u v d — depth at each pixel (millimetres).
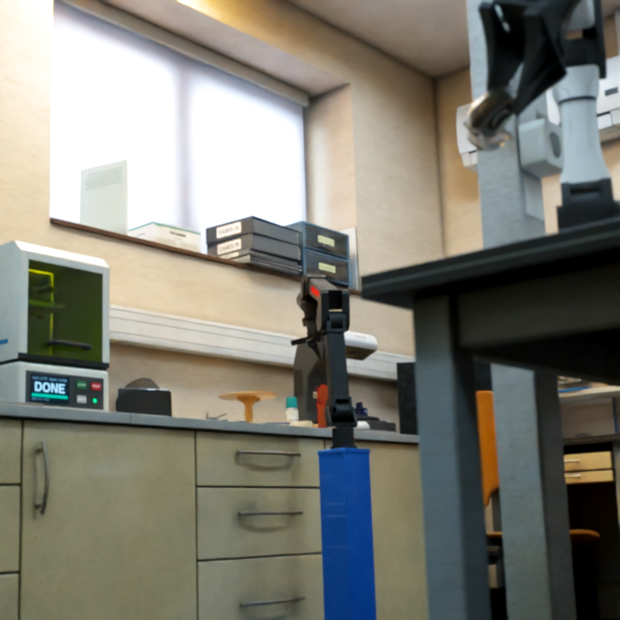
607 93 4512
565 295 1084
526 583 1465
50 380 2794
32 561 2395
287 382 4142
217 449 2896
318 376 3895
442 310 1164
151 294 3662
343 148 4768
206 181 4306
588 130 1439
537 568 1458
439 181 5253
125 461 2644
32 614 2374
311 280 3200
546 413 1506
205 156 4324
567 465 3964
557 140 1581
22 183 3316
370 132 4851
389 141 4961
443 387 1150
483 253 1093
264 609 2942
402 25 4780
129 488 2641
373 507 3392
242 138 4518
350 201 4701
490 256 1087
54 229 3385
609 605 4430
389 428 3705
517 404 1510
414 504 3567
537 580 1455
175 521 2741
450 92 5290
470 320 1153
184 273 3800
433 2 4579
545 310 1097
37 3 3471
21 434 2433
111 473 2605
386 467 3478
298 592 3059
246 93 4584
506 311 1126
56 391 2804
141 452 2688
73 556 2482
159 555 2682
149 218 4032
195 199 4241
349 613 2777
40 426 2467
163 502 2719
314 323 3271
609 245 1004
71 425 2535
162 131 4156
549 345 1355
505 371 1529
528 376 1504
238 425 2942
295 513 3052
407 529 3515
